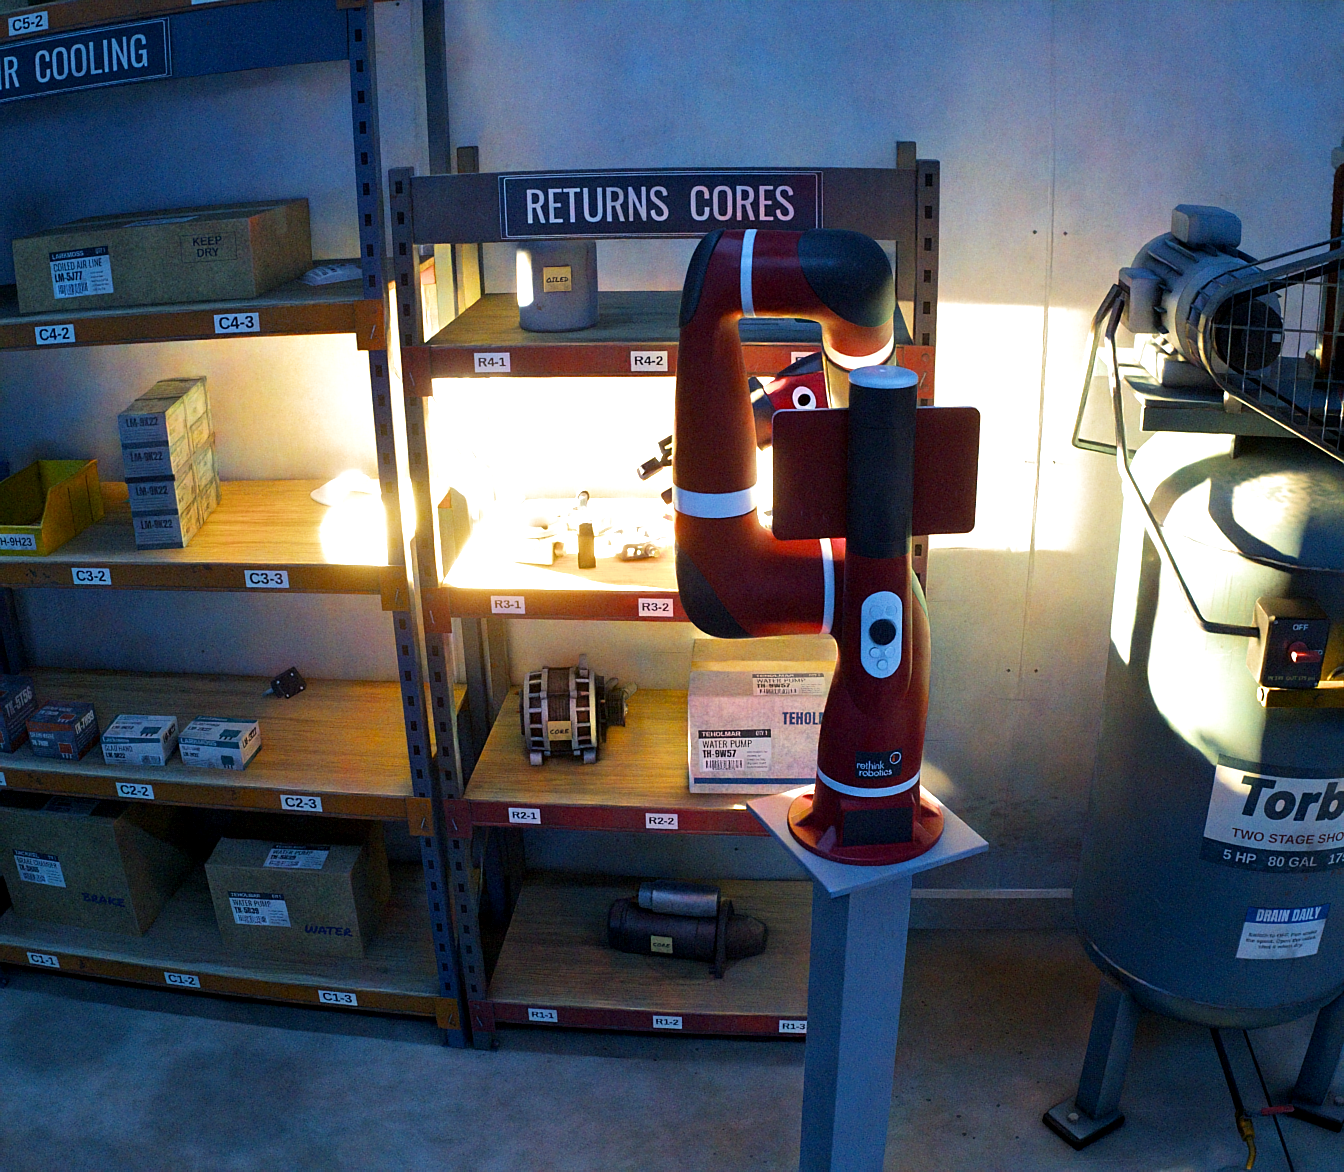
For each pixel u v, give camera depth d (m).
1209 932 2.129
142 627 2.999
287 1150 2.418
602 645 2.896
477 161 2.491
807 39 2.384
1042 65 2.353
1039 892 3.016
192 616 2.973
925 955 2.976
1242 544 1.906
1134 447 2.615
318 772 2.571
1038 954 2.952
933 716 2.883
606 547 2.456
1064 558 2.719
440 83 2.417
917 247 2.022
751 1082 2.611
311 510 2.595
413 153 2.536
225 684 2.934
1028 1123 2.449
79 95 2.538
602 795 2.483
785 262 1.517
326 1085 2.600
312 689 2.907
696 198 2.026
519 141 2.510
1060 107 2.380
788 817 1.795
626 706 2.619
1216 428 1.917
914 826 1.716
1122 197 2.431
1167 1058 2.584
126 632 3.009
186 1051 2.677
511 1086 2.611
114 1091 2.542
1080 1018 2.732
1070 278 2.502
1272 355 1.793
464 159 2.469
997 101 2.390
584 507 2.597
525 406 2.712
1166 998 2.220
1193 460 2.022
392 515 2.276
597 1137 2.473
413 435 2.218
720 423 1.606
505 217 2.065
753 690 2.420
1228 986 2.147
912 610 1.692
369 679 2.985
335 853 2.772
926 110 2.412
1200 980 2.166
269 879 2.724
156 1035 2.720
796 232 1.540
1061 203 2.450
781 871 3.069
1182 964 2.178
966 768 2.923
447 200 2.066
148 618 2.988
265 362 2.728
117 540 2.472
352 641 2.954
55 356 2.766
